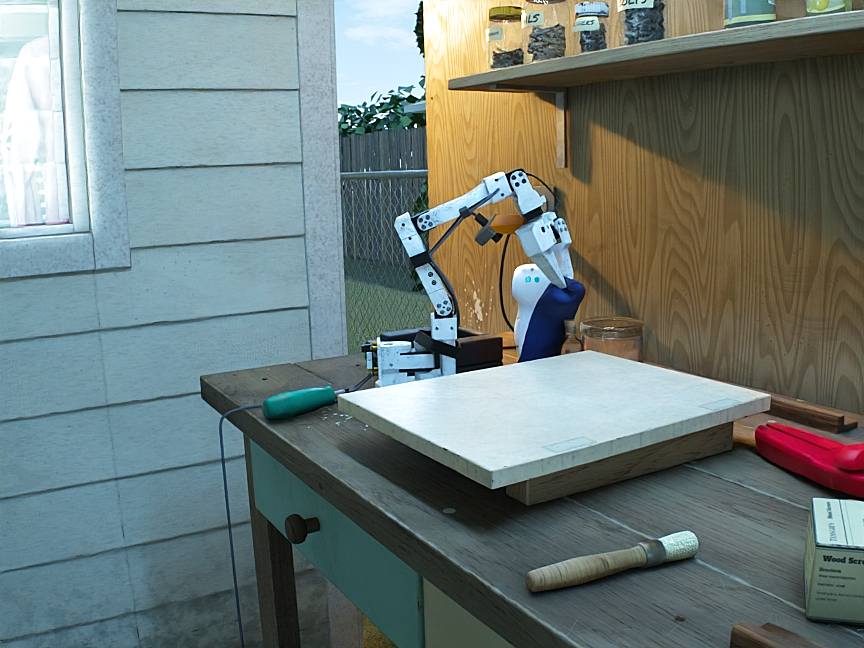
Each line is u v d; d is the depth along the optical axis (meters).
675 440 0.849
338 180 1.770
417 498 0.795
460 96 1.723
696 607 0.571
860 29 0.771
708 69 1.158
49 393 1.533
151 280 1.607
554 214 1.135
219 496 1.743
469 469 0.717
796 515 0.717
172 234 1.612
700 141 1.190
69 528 1.587
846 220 0.997
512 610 0.596
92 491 1.605
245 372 1.326
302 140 1.716
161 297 1.620
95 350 1.571
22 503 1.536
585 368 1.029
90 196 1.515
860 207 0.977
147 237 1.587
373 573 0.877
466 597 0.653
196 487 1.716
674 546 0.636
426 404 0.890
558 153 1.459
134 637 1.687
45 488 1.550
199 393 1.694
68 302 1.529
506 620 0.605
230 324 1.706
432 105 1.823
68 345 1.543
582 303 1.468
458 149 1.755
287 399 1.048
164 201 1.597
